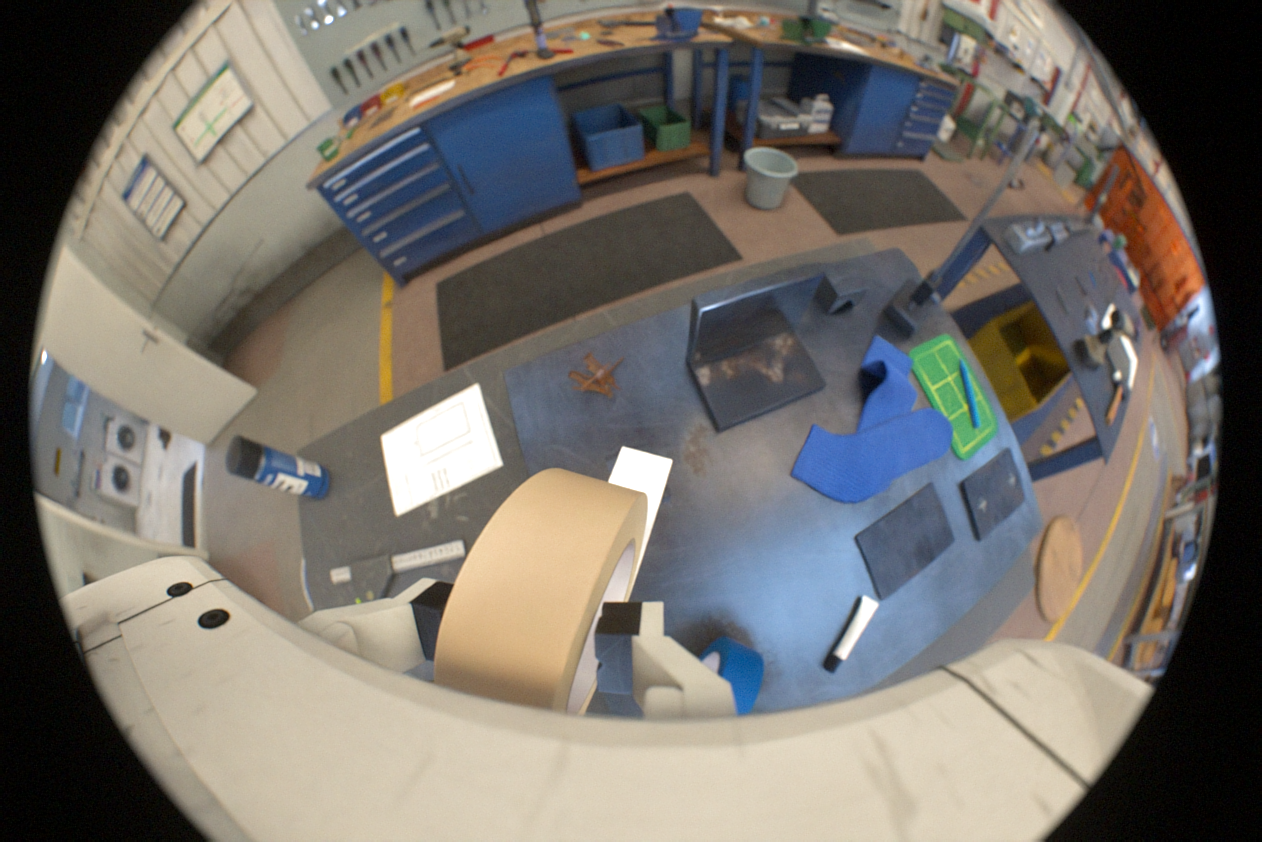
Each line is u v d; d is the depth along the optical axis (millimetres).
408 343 1615
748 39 1051
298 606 1186
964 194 1745
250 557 1291
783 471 385
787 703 292
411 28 878
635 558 127
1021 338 1061
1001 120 1370
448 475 511
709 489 387
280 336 1845
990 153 2088
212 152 706
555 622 61
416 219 1422
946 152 1893
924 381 397
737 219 1682
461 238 1646
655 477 181
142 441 1914
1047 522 938
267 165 1070
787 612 331
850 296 416
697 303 318
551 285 1622
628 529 92
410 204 1316
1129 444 836
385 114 1054
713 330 357
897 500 355
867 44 1113
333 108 1054
